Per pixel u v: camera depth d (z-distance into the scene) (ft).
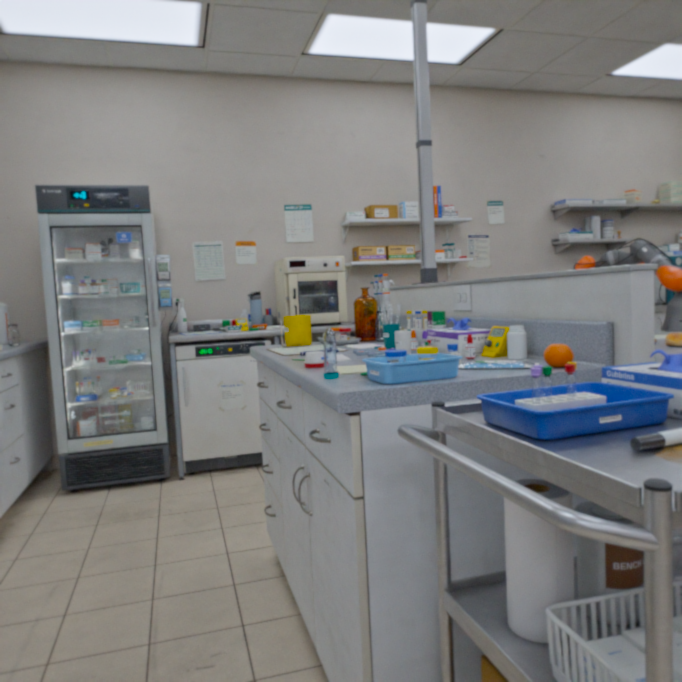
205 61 13.024
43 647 6.214
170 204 13.583
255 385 12.263
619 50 13.502
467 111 15.506
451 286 6.621
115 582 7.614
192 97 13.577
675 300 13.322
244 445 12.274
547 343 4.847
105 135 13.114
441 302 6.896
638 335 4.064
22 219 12.756
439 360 3.953
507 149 15.898
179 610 6.833
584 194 16.654
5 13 10.576
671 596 1.864
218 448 12.128
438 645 3.960
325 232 14.638
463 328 5.687
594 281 4.370
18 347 10.485
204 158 13.731
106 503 10.745
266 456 7.636
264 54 12.791
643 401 2.889
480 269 15.887
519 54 13.452
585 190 16.655
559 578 2.958
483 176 15.747
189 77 13.533
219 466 12.306
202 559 8.175
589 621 3.153
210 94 13.683
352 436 3.714
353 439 3.717
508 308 5.521
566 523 1.872
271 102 14.081
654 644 1.882
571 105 16.365
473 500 3.968
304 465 5.233
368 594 3.821
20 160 12.678
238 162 13.951
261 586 7.314
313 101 14.360
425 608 3.916
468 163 15.603
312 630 5.399
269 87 14.047
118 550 8.620
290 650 5.944
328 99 14.460
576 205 15.709
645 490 1.868
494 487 2.253
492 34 12.430
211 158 13.775
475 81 15.037
